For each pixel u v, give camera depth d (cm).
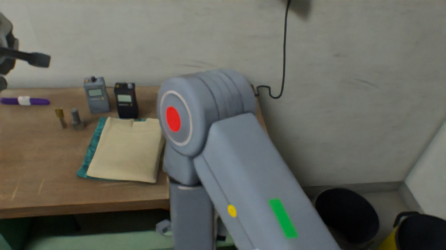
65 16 97.1
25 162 87.0
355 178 170.5
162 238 106.5
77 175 83.8
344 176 168.2
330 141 148.6
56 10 95.6
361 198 146.1
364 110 137.7
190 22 102.8
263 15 104.0
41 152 89.8
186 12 100.5
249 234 34.2
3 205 77.5
